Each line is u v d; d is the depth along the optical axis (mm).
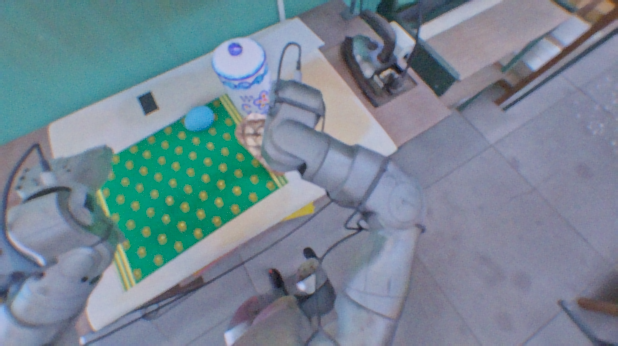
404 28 872
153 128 616
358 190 218
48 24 502
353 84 690
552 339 1124
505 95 1511
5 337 212
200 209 537
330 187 228
